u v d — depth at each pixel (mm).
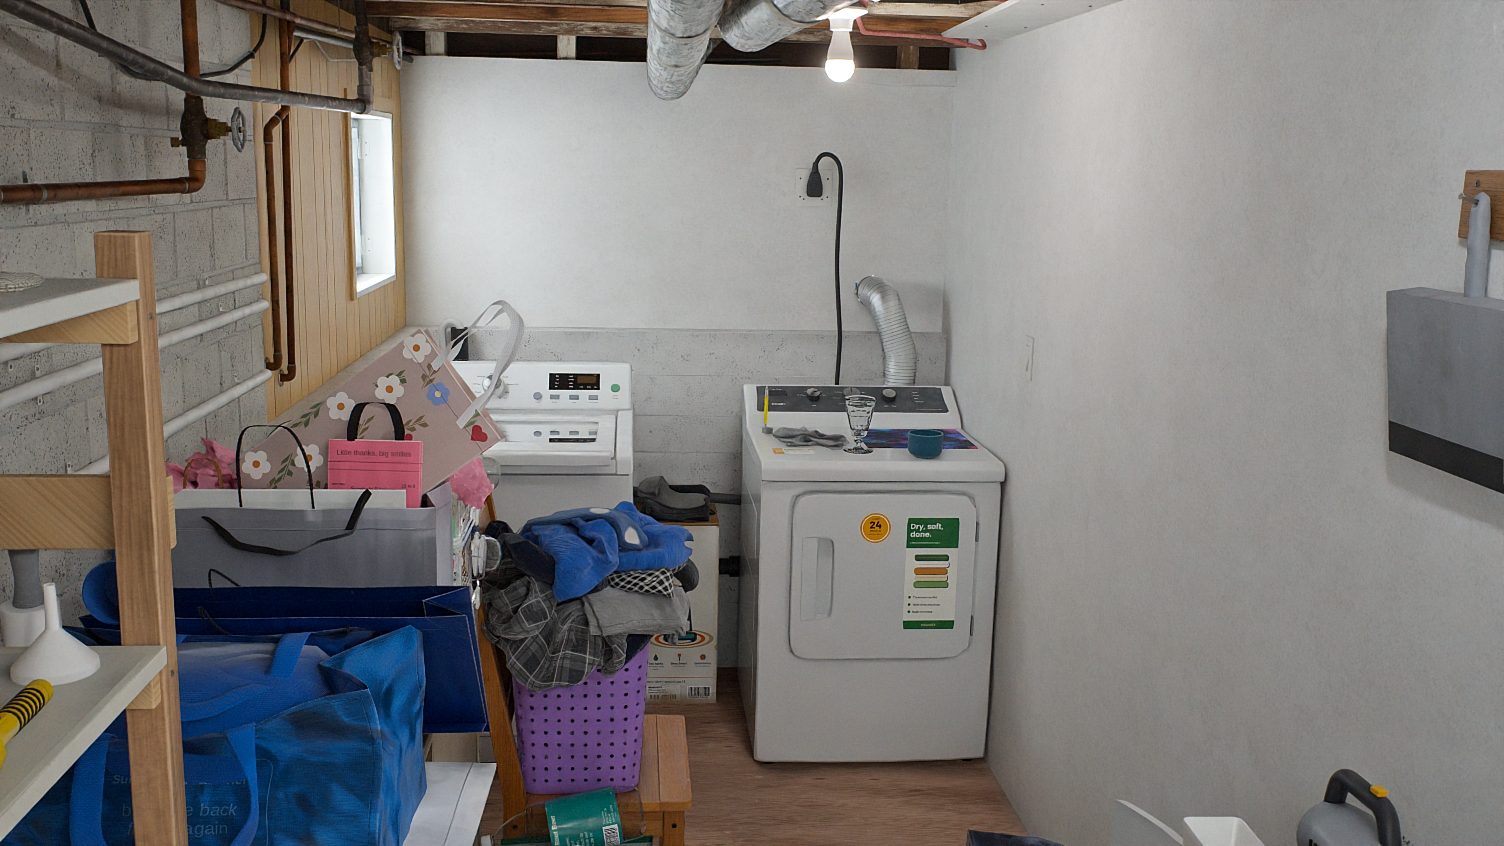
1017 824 3598
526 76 4318
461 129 4333
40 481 1243
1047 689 3394
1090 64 3106
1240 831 1754
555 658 2566
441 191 4364
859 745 3883
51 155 1713
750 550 4059
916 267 4540
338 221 3410
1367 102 1931
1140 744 2773
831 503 3727
